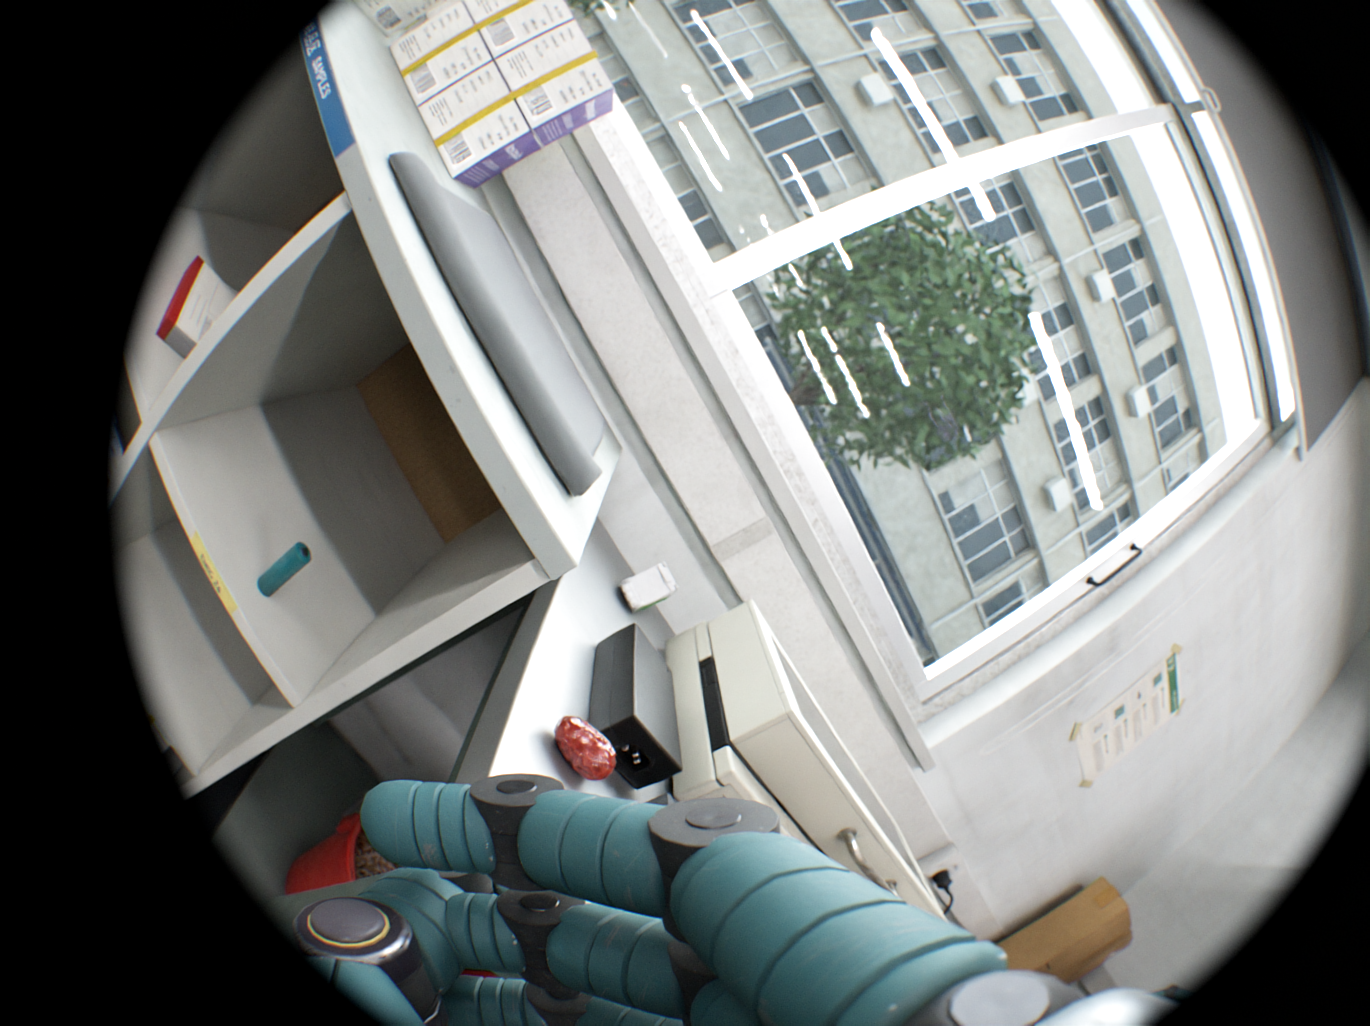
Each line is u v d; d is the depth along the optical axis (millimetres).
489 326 335
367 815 107
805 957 62
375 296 412
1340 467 1020
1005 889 1099
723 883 86
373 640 374
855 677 824
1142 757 1066
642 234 641
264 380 371
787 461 826
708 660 580
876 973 55
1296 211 796
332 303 355
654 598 627
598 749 314
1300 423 906
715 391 701
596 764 310
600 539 674
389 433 645
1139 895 1227
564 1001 113
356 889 206
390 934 84
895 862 522
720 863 92
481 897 121
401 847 105
